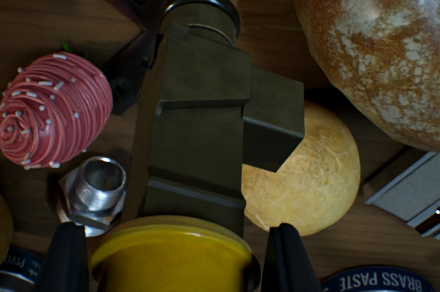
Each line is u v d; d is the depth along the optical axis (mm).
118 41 268
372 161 305
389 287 346
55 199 338
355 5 190
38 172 325
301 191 250
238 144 100
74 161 318
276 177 251
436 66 188
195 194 90
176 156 94
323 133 255
